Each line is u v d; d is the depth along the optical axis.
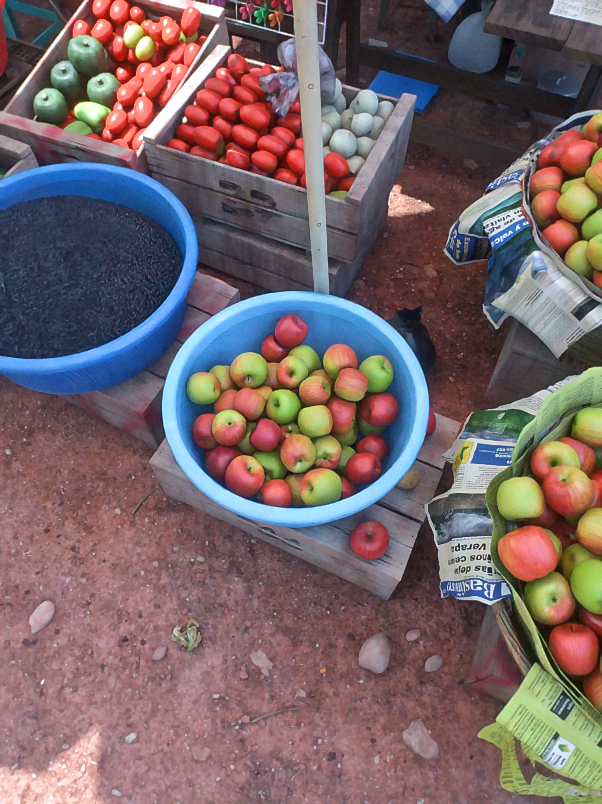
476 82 2.240
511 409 1.257
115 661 1.443
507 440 1.197
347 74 2.365
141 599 1.512
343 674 1.429
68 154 1.740
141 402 1.531
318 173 1.150
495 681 1.270
